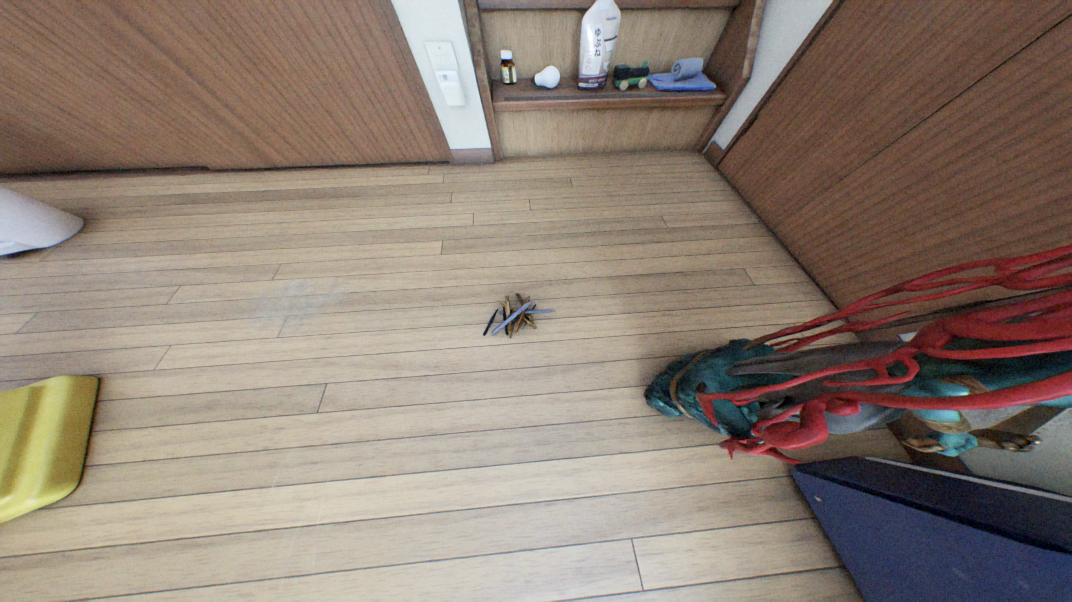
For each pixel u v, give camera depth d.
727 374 0.349
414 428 0.472
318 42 0.610
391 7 0.554
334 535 0.393
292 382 0.516
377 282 0.651
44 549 0.383
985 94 0.385
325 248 0.713
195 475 0.432
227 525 0.398
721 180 0.897
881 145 0.502
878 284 0.531
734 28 0.759
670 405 0.461
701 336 0.575
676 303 0.622
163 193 0.842
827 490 0.366
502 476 0.434
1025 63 0.353
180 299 0.621
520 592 0.361
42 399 0.455
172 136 0.786
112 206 0.805
